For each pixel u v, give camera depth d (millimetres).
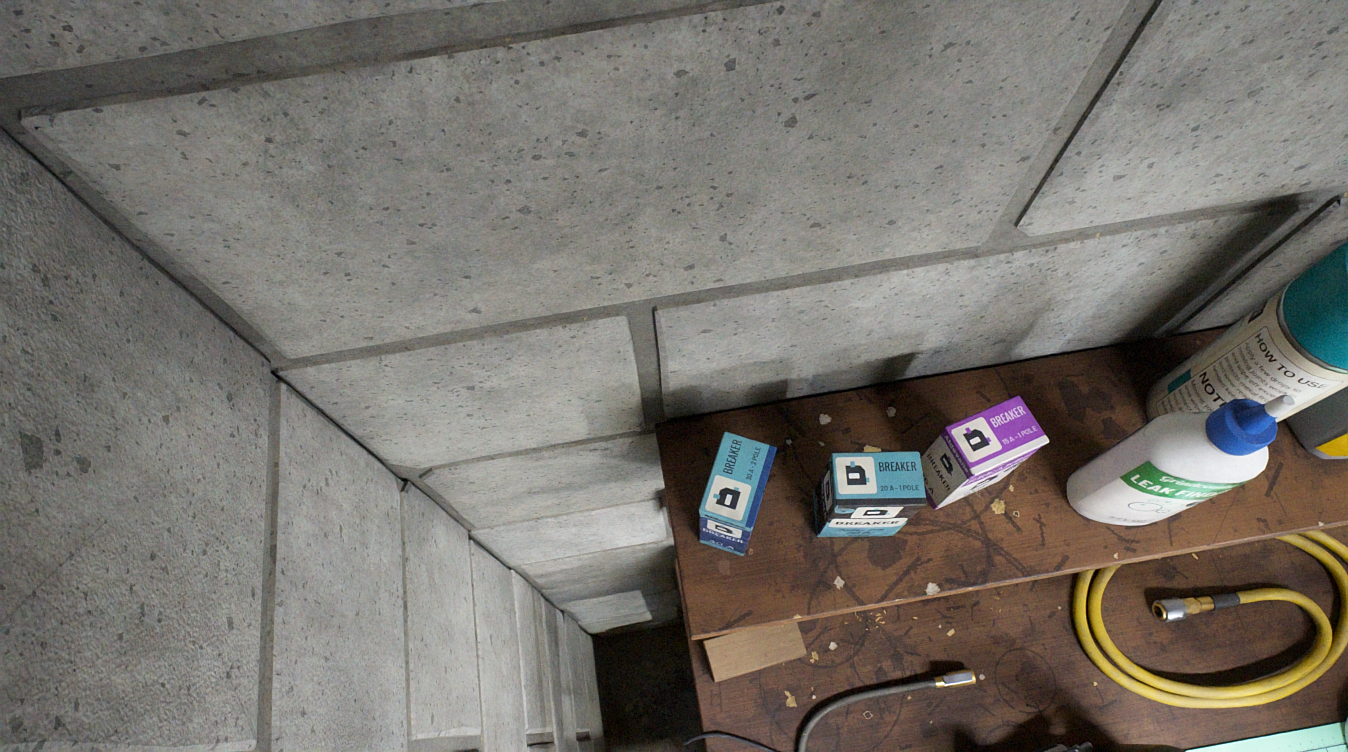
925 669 938
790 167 351
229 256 344
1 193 261
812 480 584
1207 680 921
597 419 587
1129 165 395
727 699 934
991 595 968
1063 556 555
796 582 556
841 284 460
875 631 957
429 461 610
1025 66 317
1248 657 929
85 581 270
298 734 395
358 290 383
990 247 457
